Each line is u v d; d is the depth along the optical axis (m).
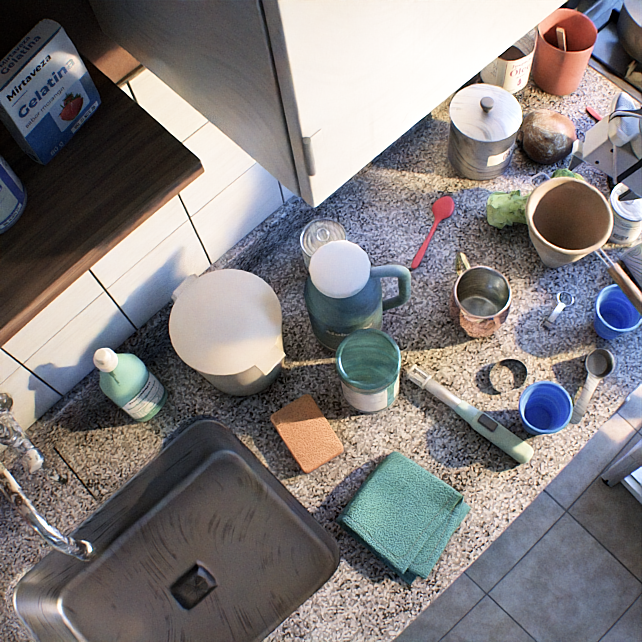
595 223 0.957
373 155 0.653
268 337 1.109
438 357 1.246
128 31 0.673
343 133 0.589
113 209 0.665
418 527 1.136
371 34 0.516
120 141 0.691
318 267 1.084
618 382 1.208
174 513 1.376
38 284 0.646
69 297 1.019
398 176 1.368
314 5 0.449
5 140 0.704
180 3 0.529
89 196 0.672
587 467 2.028
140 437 1.238
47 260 0.653
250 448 1.219
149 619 1.312
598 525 1.972
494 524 1.148
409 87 0.611
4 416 1.042
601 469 2.023
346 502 1.178
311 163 0.574
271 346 1.107
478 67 0.676
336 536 1.161
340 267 1.079
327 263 1.083
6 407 1.054
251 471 1.390
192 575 1.359
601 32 1.486
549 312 1.258
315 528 1.284
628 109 1.024
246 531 1.356
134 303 1.152
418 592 1.122
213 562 1.341
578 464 2.033
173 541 1.358
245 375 1.132
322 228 1.248
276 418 1.210
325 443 1.190
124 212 0.663
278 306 1.127
